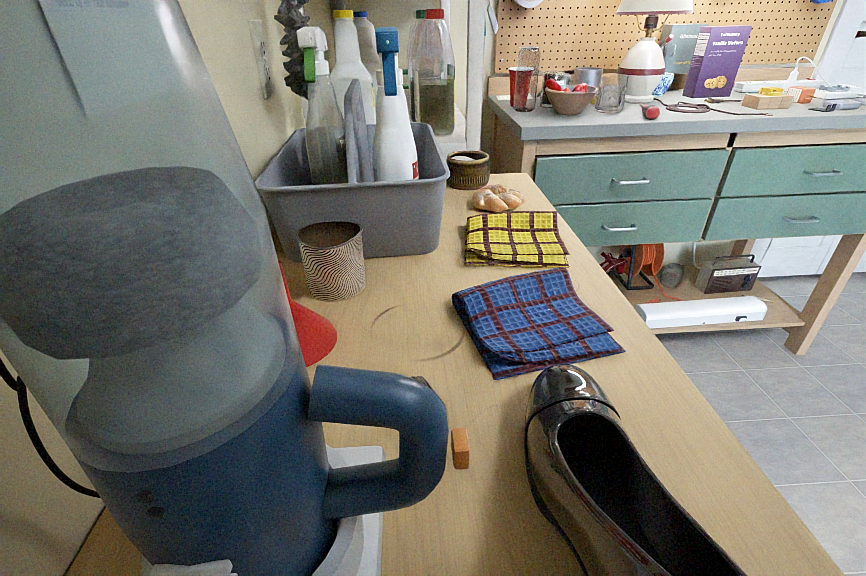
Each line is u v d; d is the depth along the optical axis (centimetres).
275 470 18.2
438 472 22.3
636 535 26.2
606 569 20.7
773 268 211.7
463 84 158.3
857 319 186.1
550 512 28.5
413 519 30.1
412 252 62.4
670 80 145.3
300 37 61.8
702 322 162.6
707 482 31.9
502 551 28.1
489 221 66.5
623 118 120.1
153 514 15.8
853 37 158.5
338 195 55.9
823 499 118.9
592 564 22.2
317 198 55.9
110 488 15.6
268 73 73.2
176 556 17.6
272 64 77.8
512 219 66.9
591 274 57.4
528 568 27.2
